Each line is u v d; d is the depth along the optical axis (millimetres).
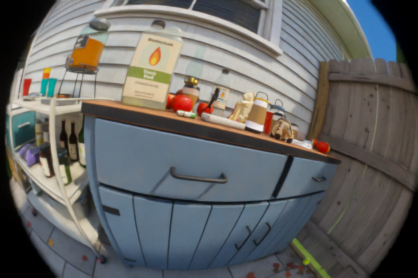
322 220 669
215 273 525
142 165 255
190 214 321
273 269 549
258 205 381
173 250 356
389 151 242
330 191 703
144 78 275
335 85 757
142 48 245
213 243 389
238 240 422
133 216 280
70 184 296
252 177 337
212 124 311
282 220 469
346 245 332
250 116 400
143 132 239
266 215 414
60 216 259
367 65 364
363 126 500
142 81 275
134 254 325
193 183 297
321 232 601
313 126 933
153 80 287
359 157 497
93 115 202
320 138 887
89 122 211
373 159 372
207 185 308
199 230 349
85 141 217
